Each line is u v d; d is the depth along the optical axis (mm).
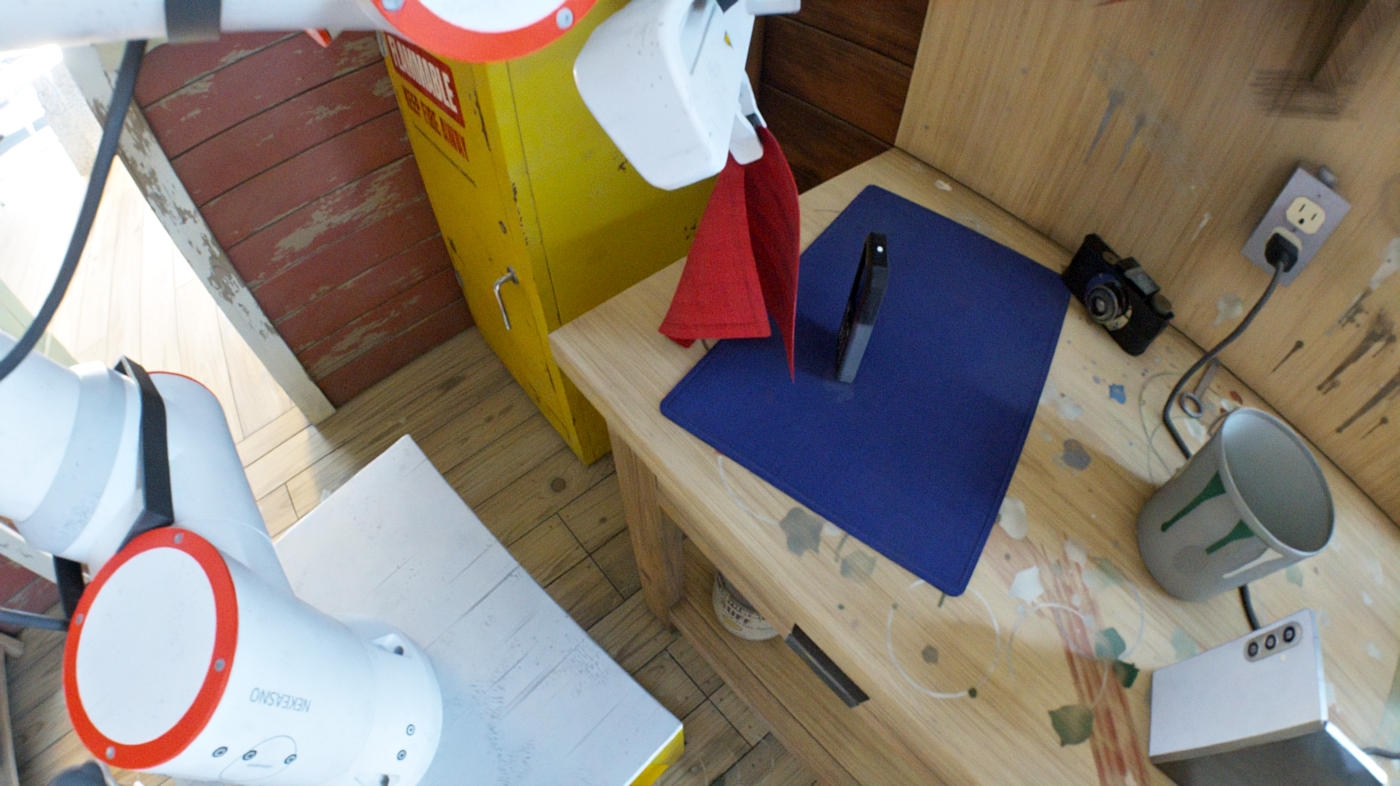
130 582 192
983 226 648
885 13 738
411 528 439
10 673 901
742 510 420
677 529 756
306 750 226
